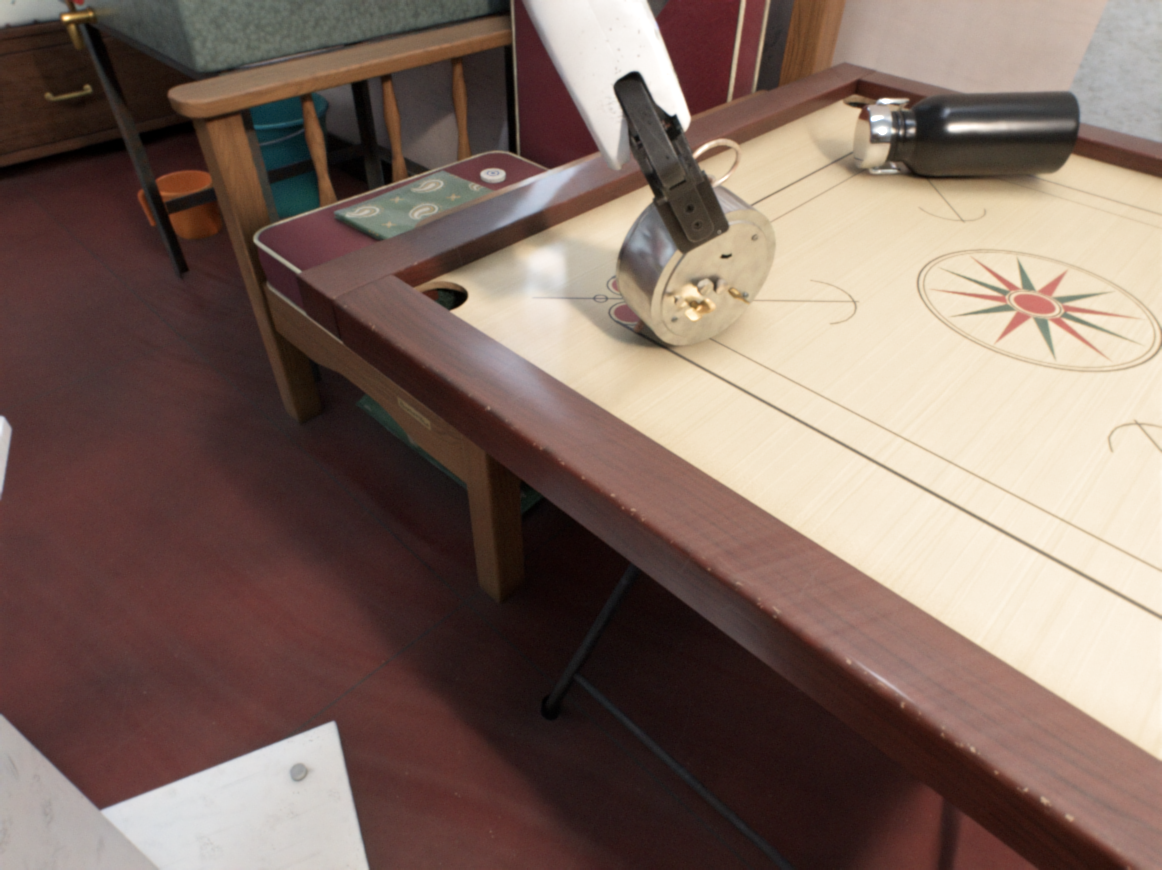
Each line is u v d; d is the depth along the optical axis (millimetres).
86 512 1179
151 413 1359
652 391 473
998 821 290
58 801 522
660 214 416
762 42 1003
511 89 1436
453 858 820
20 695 949
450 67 1632
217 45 1033
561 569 1117
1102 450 441
